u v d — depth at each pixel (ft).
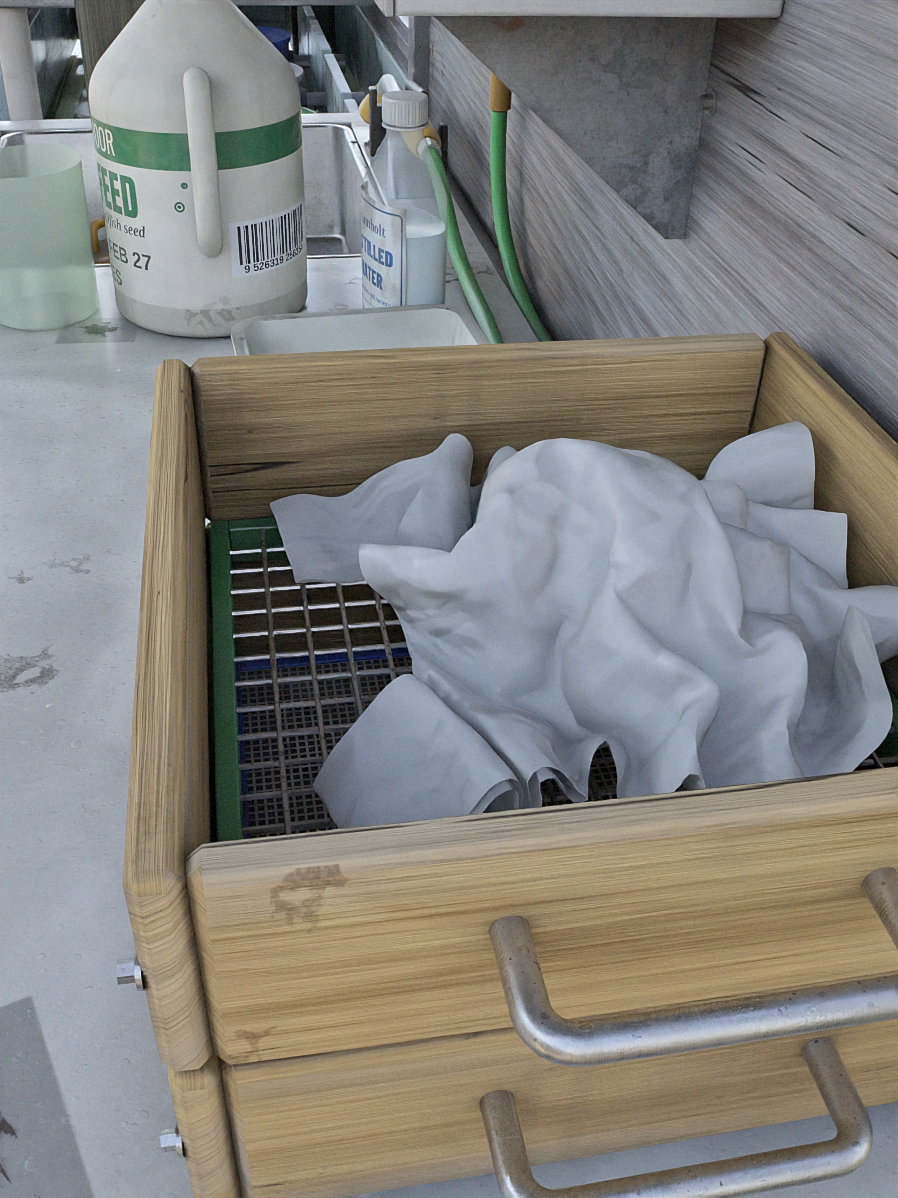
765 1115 1.206
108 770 1.693
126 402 2.645
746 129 1.872
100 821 1.612
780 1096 1.187
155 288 2.860
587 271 2.786
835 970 1.061
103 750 1.727
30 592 2.043
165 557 1.174
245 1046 0.972
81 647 1.922
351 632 1.837
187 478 1.325
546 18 1.897
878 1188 1.218
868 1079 1.202
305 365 1.565
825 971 1.059
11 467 2.394
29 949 1.436
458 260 3.275
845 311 1.615
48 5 4.586
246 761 1.641
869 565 1.446
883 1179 1.227
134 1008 1.373
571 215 2.877
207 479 1.639
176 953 0.886
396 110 2.488
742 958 1.023
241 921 0.877
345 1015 0.970
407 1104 1.065
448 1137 1.114
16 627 1.961
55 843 1.577
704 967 1.020
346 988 0.948
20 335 2.931
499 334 2.914
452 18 1.872
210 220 2.617
